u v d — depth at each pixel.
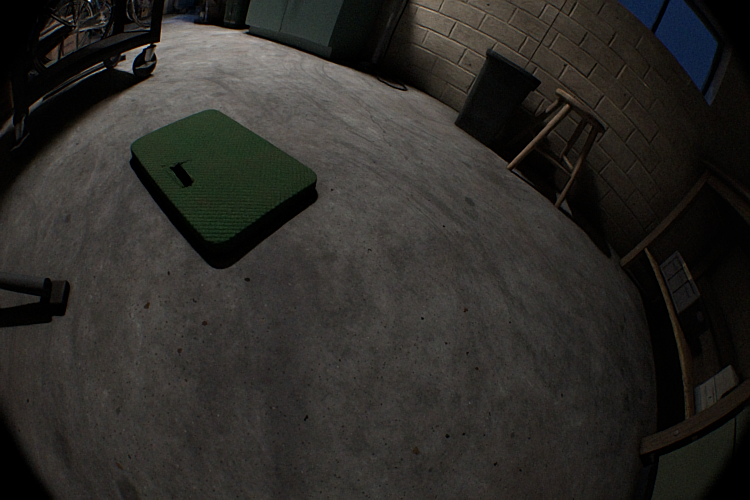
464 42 1.041
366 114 0.805
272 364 0.278
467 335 0.406
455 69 1.165
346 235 0.446
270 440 0.220
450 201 0.639
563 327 0.515
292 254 0.383
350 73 1.106
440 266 0.482
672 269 0.708
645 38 0.417
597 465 0.287
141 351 0.210
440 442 0.280
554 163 0.911
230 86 0.660
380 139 0.715
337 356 0.315
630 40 0.495
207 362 0.245
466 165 0.832
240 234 0.341
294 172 0.453
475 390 0.346
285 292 0.343
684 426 0.201
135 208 0.309
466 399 0.332
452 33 1.038
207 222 0.324
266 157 0.452
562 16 0.662
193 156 0.387
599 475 0.268
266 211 0.376
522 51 0.913
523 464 0.278
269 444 0.217
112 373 0.171
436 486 0.236
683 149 0.580
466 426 0.304
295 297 0.344
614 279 0.875
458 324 0.414
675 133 0.581
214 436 0.196
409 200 0.574
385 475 0.233
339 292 0.374
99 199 0.278
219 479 0.165
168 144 0.381
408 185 0.612
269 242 0.381
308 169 0.471
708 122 0.353
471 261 0.525
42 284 0.126
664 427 0.416
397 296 0.406
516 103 0.880
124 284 0.241
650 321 0.877
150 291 0.257
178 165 0.367
